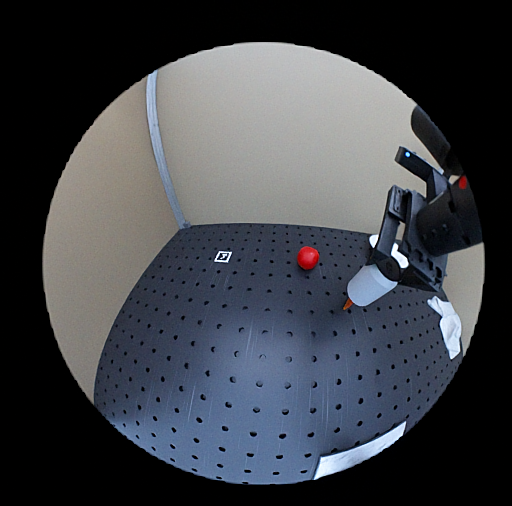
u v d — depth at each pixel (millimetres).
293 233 496
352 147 276
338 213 472
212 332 247
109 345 170
